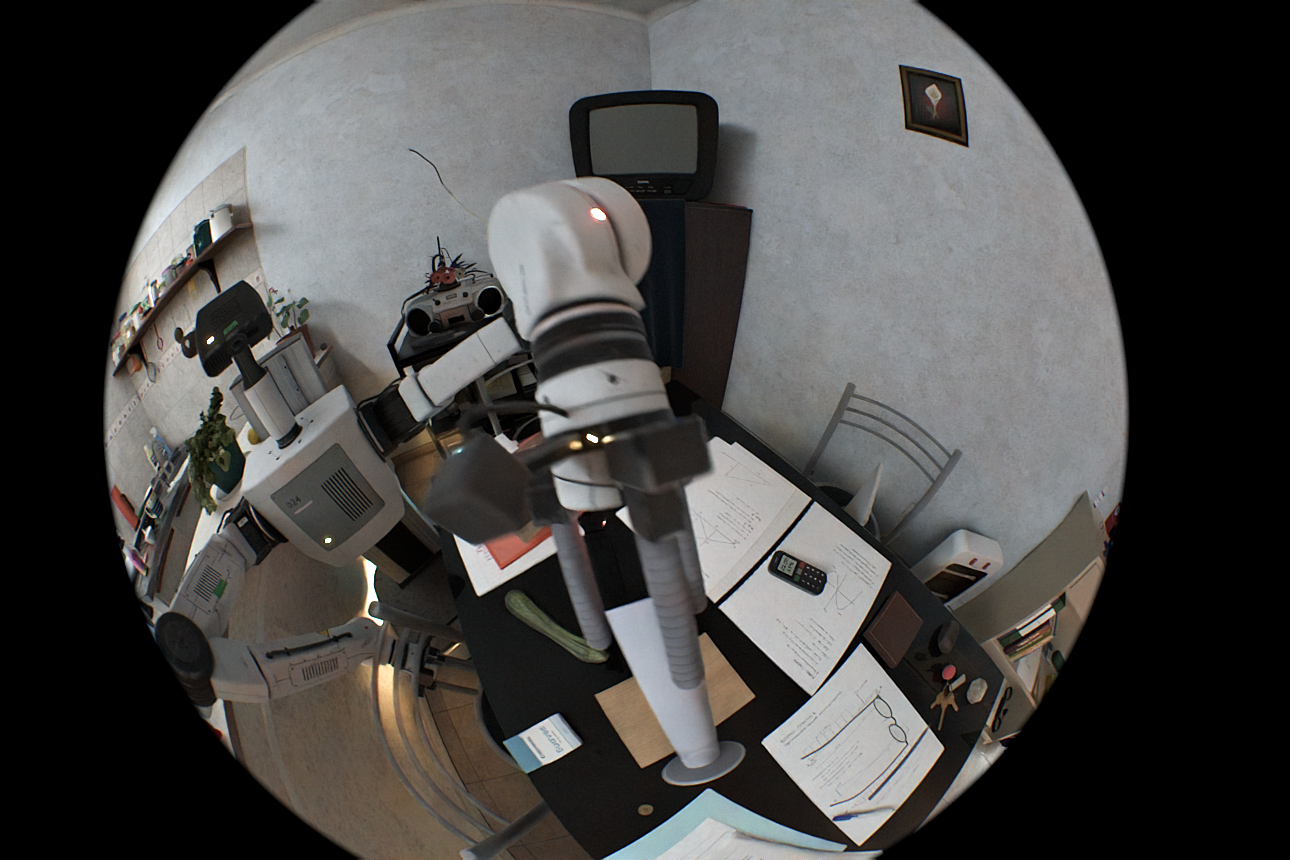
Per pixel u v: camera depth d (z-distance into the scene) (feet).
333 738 0.581
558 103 3.123
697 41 2.142
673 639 0.346
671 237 3.214
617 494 0.405
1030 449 1.029
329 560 1.368
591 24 2.134
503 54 2.115
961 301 1.572
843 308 2.994
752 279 4.088
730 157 3.268
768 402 4.755
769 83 1.997
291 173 1.550
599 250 0.436
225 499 0.967
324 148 1.688
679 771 0.296
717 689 0.910
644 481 0.264
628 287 0.491
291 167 1.488
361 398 4.175
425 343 3.302
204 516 0.785
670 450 0.268
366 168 2.335
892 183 1.668
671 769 0.312
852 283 2.742
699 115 2.363
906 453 1.974
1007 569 1.163
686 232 3.194
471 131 2.850
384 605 0.972
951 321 1.766
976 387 1.666
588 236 0.413
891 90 0.877
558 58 2.511
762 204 3.302
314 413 1.346
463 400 4.244
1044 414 0.819
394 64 1.383
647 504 0.330
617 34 2.423
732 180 3.481
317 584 1.629
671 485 0.265
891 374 2.687
